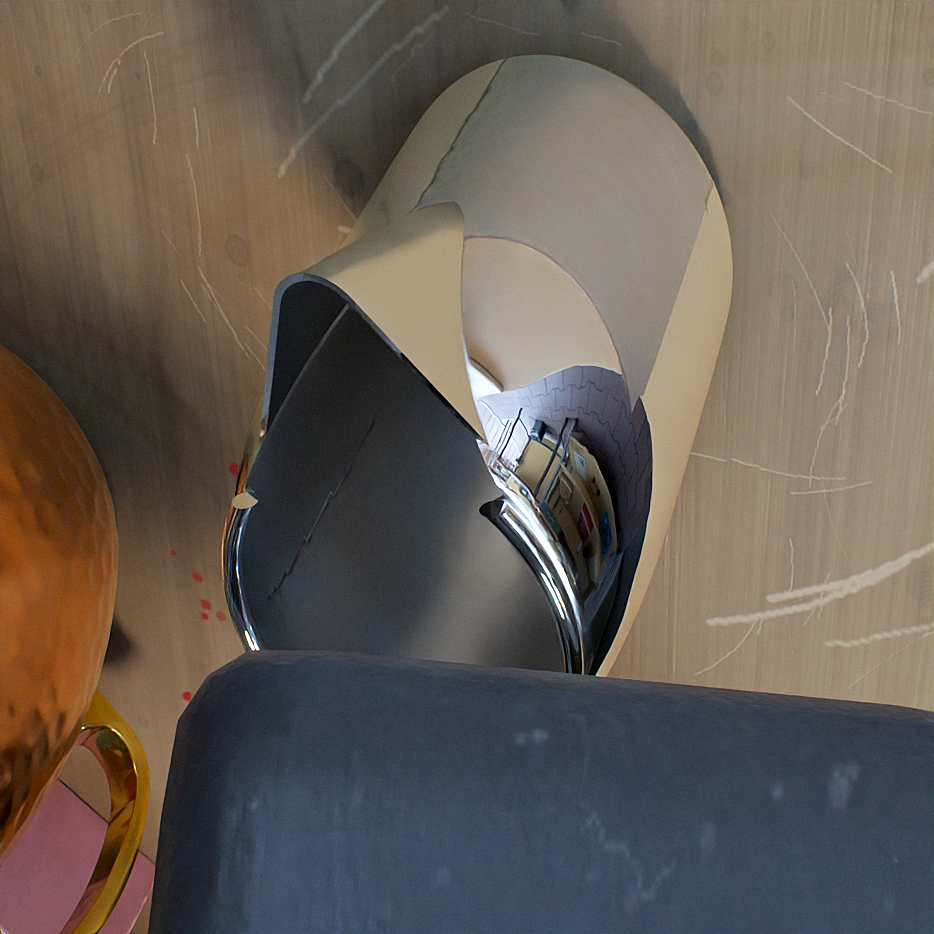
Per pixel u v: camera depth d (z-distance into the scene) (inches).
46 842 18.66
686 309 11.90
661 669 15.45
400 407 13.47
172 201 14.65
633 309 11.36
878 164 12.44
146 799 16.81
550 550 10.40
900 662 14.56
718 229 12.57
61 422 15.82
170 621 17.22
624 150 12.03
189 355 15.43
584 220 11.47
